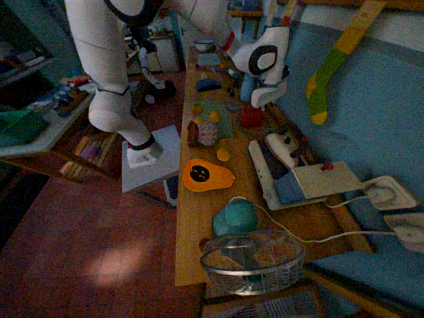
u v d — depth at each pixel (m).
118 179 1.446
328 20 0.357
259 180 0.495
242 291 0.139
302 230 0.383
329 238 0.357
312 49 0.436
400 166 0.247
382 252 0.285
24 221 1.144
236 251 0.184
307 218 0.404
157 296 0.849
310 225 0.391
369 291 0.312
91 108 0.305
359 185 0.267
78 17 0.199
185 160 0.559
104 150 1.392
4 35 1.627
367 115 0.301
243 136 0.644
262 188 0.452
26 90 1.920
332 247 0.350
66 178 1.237
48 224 1.133
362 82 0.301
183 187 0.483
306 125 0.525
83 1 0.187
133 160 0.589
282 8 0.548
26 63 1.679
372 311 0.249
